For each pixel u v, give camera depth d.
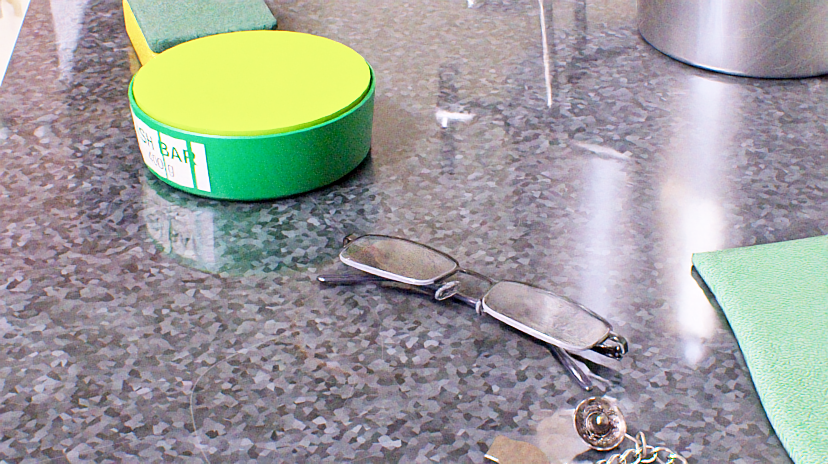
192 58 0.711
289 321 0.585
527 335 0.576
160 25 0.755
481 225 0.647
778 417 0.524
